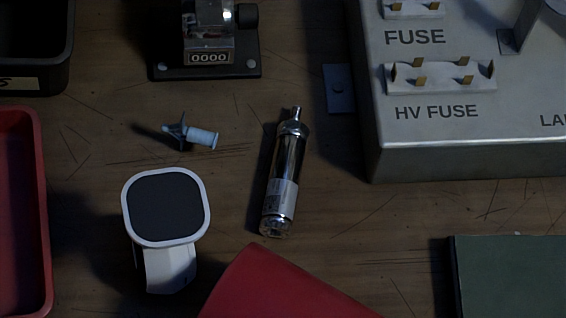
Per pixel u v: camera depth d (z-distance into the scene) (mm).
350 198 798
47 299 718
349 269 775
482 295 754
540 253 771
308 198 796
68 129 805
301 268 709
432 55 789
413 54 788
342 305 684
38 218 747
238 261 686
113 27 844
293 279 688
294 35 853
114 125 809
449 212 799
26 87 795
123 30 843
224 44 793
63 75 792
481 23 803
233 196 792
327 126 822
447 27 800
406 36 794
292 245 779
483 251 768
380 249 783
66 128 805
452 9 807
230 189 794
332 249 780
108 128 807
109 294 754
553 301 756
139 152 801
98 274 760
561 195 812
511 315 750
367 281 772
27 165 785
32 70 775
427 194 804
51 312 746
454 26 801
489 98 777
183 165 799
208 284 763
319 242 782
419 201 801
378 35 792
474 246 769
